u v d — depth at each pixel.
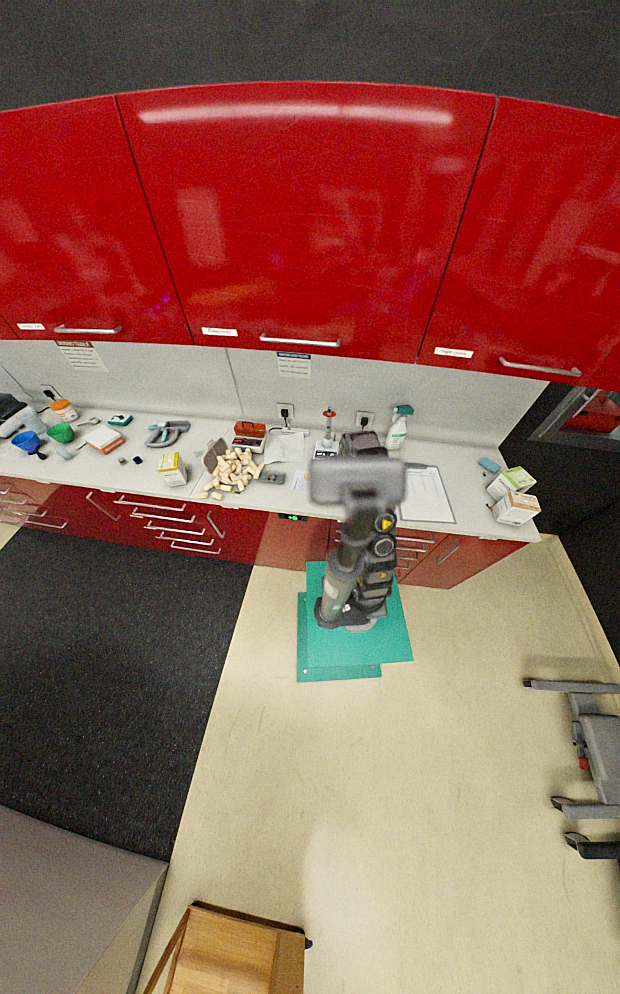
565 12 0.349
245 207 0.433
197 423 1.242
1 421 1.102
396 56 0.418
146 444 1.103
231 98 0.326
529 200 0.377
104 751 1.051
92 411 1.284
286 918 0.770
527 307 0.503
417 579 1.431
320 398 1.117
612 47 0.366
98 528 1.429
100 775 0.996
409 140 0.346
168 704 1.189
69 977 0.456
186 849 0.876
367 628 0.718
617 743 0.967
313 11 0.383
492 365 0.612
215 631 1.418
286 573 1.659
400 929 0.756
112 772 1.007
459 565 1.193
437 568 1.257
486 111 0.309
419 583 1.487
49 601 1.456
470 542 0.989
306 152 0.370
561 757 1.090
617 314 0.481
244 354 0.990
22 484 1.085
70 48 0.425
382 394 1.062
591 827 0.922
